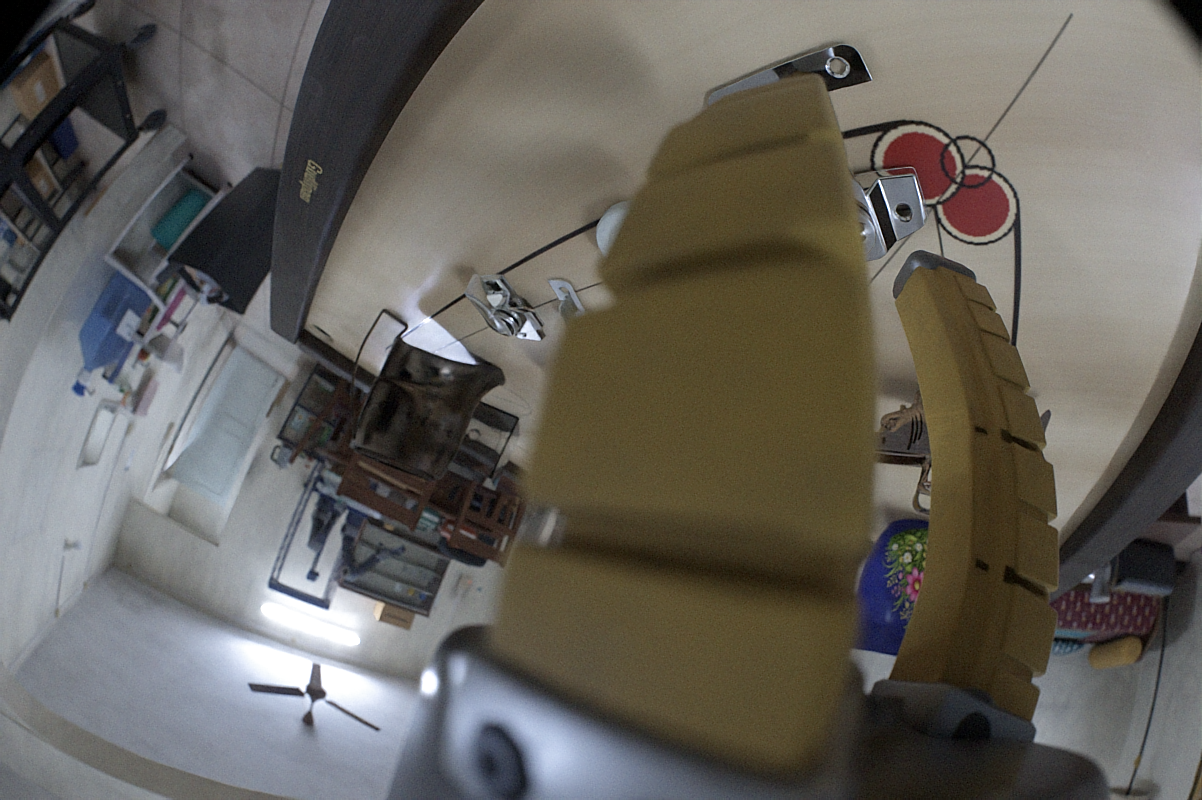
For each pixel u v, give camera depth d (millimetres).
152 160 639
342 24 67
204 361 2967
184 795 687
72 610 1032
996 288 104
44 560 699
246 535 3034
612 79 99
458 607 4823
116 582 1769
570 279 210
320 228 191
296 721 2193
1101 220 51
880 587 294
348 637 3780
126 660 1245
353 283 287
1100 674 1117
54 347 540
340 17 64
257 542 3119
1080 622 1055
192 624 2309
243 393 4182
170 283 1142
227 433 4049
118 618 1477
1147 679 751
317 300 340
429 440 311
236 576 2931
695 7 67
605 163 134
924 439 165
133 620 1630
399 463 299
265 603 3142
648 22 76
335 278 286
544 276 215
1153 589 333
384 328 354
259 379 4342
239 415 4164
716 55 80
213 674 1959
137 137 507
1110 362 86
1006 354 60
